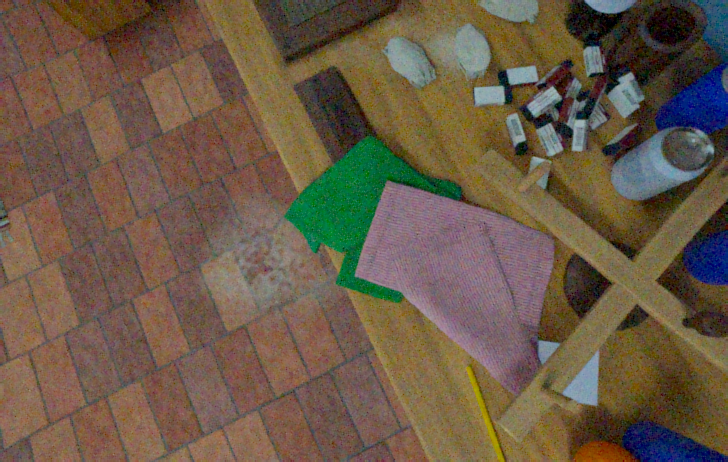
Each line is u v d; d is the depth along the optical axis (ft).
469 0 2.330
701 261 1.854
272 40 2.337
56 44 5.463
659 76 2.174
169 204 4.936
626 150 2.111
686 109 1.890
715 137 2.095
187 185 4.967
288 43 2.265
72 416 4.542
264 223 4.817
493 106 2.201
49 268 4.884
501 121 2.183
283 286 4.664
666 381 1.897
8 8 5.593
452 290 1.993
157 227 4.891
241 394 4.473
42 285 4.849
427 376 1.967
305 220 2.123
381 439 4.307
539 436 1.887
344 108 2.049
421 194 2.009
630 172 1.893
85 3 4.979
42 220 5.004
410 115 2.222
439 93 2.235
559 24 2.267
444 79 2.249
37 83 5.370
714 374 1.893
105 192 5.020
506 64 2.242
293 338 4.557
